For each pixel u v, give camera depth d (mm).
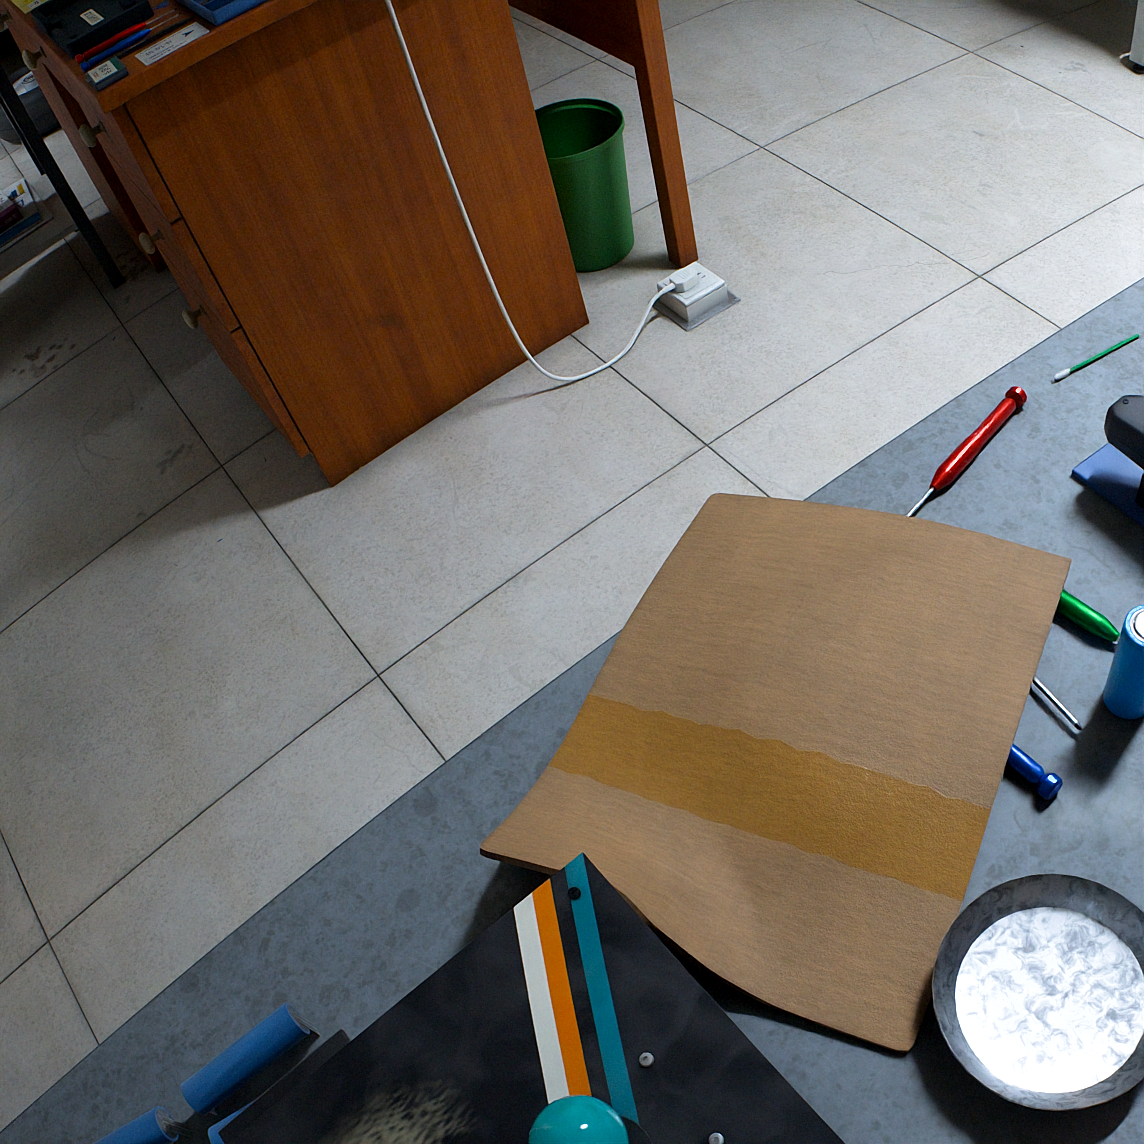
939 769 546
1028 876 509
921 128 2098
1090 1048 490
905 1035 498
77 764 1462
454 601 1572
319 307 1441
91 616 1583
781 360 1780
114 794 1440
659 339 1810
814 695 562
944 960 495
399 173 1381
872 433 1703
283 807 1428
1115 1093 465
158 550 1638
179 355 1855
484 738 571
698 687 572
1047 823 547
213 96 1115
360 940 522
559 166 1675
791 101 2154
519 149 1489
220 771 1453
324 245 1377
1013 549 602
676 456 1687
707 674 573
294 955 519
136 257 2017
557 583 1582
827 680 565
